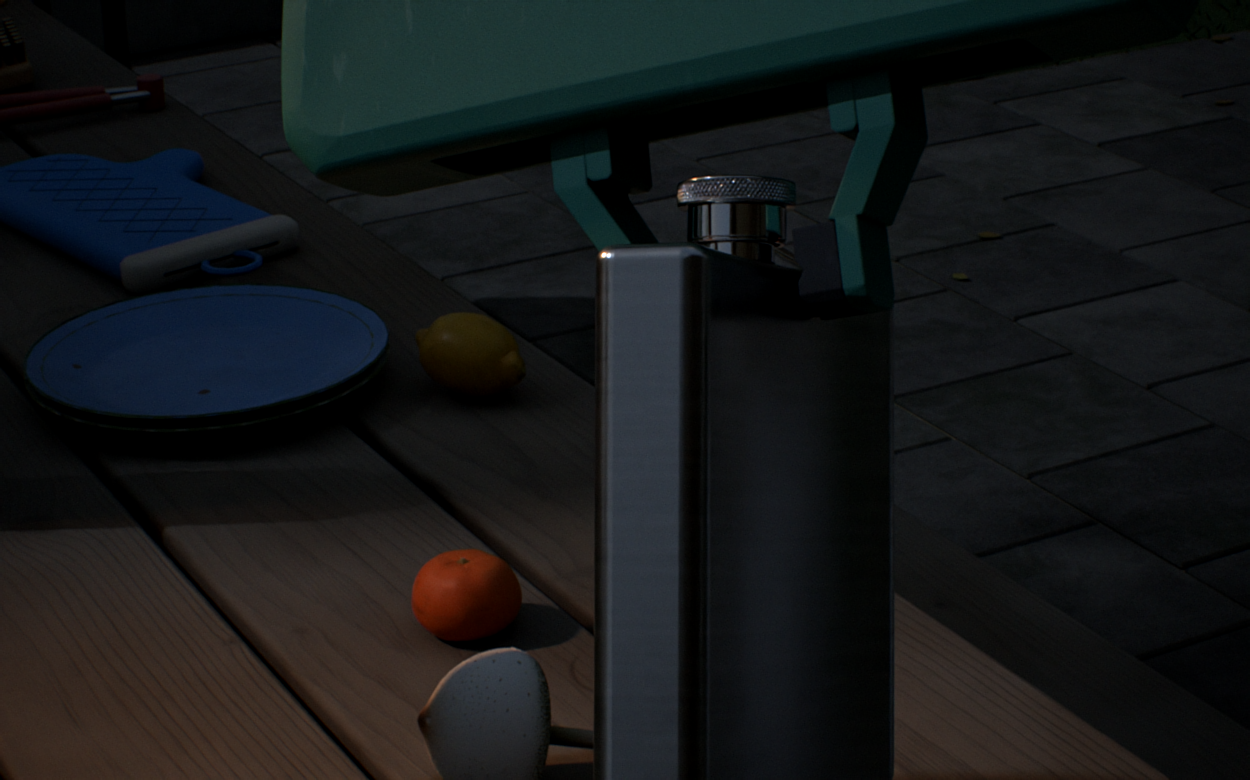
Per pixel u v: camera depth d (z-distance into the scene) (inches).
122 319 66.99
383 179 23.83
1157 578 119.77
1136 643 114.16
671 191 173.28
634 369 20.70
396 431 62.01
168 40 210.60
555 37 22.61
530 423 62.17
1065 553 122.50
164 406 62.43
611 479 20.69
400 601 53.93
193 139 84.29
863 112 21.77
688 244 20.71
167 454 61.20
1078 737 47.94
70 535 57.33
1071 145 179.68
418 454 60.74
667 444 20.58
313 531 57.12
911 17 21.34
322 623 53.14
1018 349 145.93
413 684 50.69
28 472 60.53
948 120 185.77
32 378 62.93
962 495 128.80
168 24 210.17
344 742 49.50
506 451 60.73
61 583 55.17
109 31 135.94
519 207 171.23
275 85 200.15
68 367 64.46
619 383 20.72
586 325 151.54
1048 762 47.18
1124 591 118.73
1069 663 75.54
